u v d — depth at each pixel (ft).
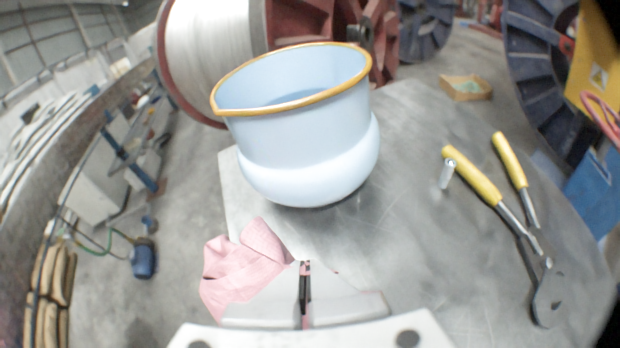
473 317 0.463
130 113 13.668
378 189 0.981
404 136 1.166
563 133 1.986
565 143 1.919
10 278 0.720
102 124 3.832
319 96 0.543
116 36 24.018
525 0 1.467
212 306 0.614
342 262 0.798
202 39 2.733
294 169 0.751
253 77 1.021
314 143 0.669
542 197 0.587
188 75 3.595
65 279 3.971
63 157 2.415
